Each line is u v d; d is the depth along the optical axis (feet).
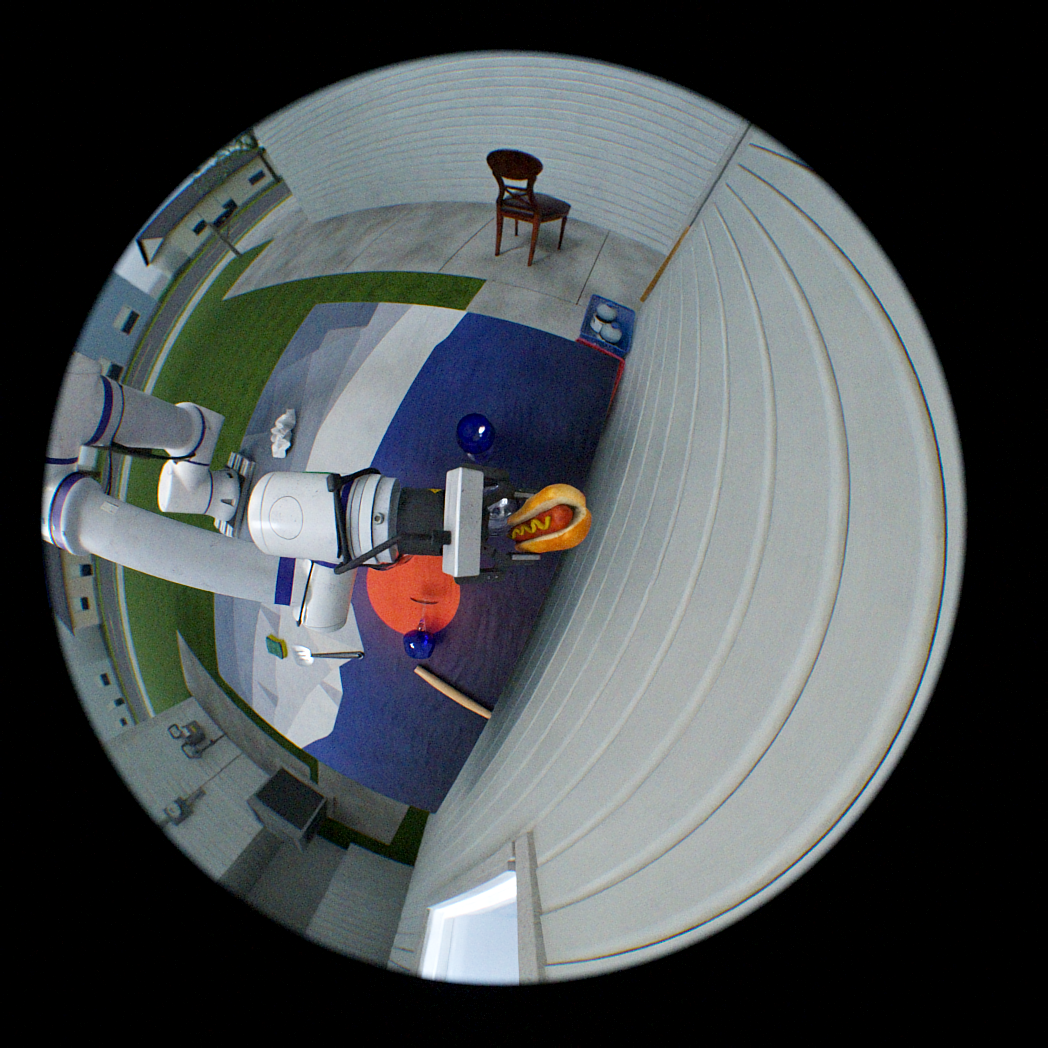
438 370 2.123
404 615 2.044
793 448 0.612
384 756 1.974
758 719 0.405
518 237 4.798
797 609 0.460
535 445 2.093
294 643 2.028
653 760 0.716
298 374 2.142
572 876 0.436
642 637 1.328
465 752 1.983
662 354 2.398
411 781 1.958
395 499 0.803
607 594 2.051
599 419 2.101
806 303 0.380
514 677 3.624
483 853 1.127
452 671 2.023
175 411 0.767
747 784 0.269
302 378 2.138
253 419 2.128
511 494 0.959
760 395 0.841
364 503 0.700
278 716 1.980
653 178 2.204
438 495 0.839
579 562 3.141
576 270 4.728
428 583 2.054
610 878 0.315
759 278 0.668
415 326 2.148
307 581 0.949
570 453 2.089
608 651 1.626
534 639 3.585
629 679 1.242
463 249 4.777
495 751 2.648
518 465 2.087
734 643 0.693
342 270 4.803
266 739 4.234
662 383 2.230
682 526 1.366
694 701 0.732
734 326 1.038
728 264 0.981
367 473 0.782
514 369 2.120
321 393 2.126
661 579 1.392
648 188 2.634
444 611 2.045
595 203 3.961
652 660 1.147
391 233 4.868
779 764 0.222
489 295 4.685
